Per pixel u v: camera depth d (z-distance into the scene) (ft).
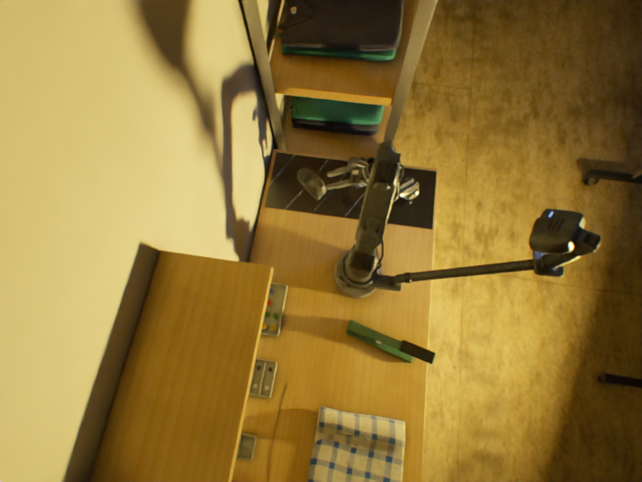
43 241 1.228
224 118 2.668
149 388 1.769
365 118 4.255
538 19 8.336
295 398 3.379
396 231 3.849
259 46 2.964
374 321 3.570
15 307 1.157
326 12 3.446
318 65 3.441
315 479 3.156
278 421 3.325
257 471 3.212
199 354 1.809
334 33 3.328
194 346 1.822
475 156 7.336
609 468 5.637
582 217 2.191
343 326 3.564
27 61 1.079
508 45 8.143
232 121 2.840
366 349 3.492
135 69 1.584
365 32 3.318
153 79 1.725
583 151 7.290
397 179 2.658
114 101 1.479
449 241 6.811
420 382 3.390
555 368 6.091
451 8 8.521
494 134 7.474
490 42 8.185
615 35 8.135
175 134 1.994
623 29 8.181
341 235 3.855
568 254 2.351
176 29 1.868
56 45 1.172
